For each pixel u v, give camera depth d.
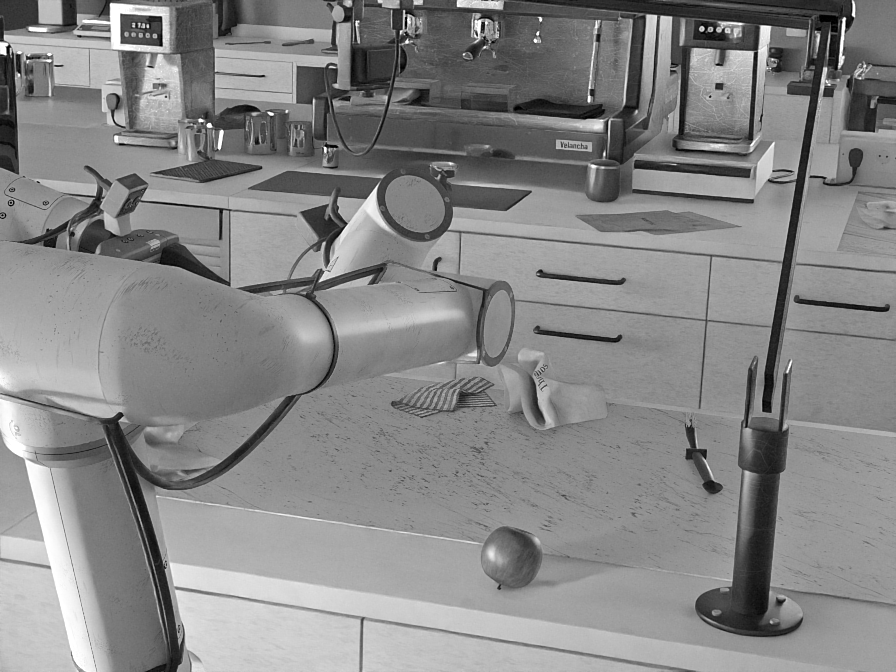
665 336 3.886
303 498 2.153
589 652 1.821
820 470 2.321
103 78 7.601
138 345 1.133
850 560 2.014
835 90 6.679
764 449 1.784
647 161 4.265
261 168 4.501
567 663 1.839
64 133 4.981
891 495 2.235
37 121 5.191
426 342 1.392
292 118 5.435
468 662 1.874
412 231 1.573
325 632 1.919
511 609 1.854
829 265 3.755
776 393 3.843
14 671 2.062
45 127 5.080
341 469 2.261
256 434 1.446
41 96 5.715
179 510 2.105
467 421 2.477
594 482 2.245
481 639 1.863
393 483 2.216
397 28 2.571
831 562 2.006
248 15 7.962
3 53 2.665
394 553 1.995
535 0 2.373
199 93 4.867
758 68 4.327
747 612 1.840
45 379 1.171
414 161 4.705
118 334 1.135
